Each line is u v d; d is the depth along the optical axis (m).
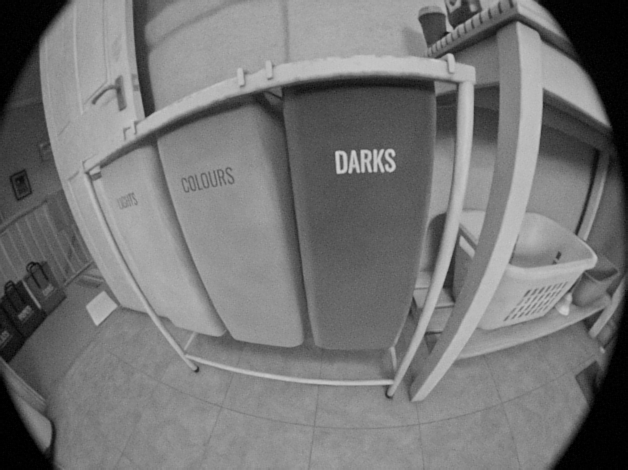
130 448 0.350
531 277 0.254
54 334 0.718
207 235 0.340
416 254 0.294
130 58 0.341
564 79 0.077
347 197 0.269
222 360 0.708
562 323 0.300
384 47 0.398
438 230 0.638
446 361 0.355
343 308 0.370
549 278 0.266
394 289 0.332
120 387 0.547
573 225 0.449
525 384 0.358
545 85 0.098
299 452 0.417
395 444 0.390
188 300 0.449
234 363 0.696
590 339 0.280
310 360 0.686
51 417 0.287
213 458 0.391
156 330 0.843
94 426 0.363
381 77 0.178
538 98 0.105
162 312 0.896
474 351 0.382
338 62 0.166
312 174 0.261
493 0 0.201
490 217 0.220
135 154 0.280
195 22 0.397
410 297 0.340
